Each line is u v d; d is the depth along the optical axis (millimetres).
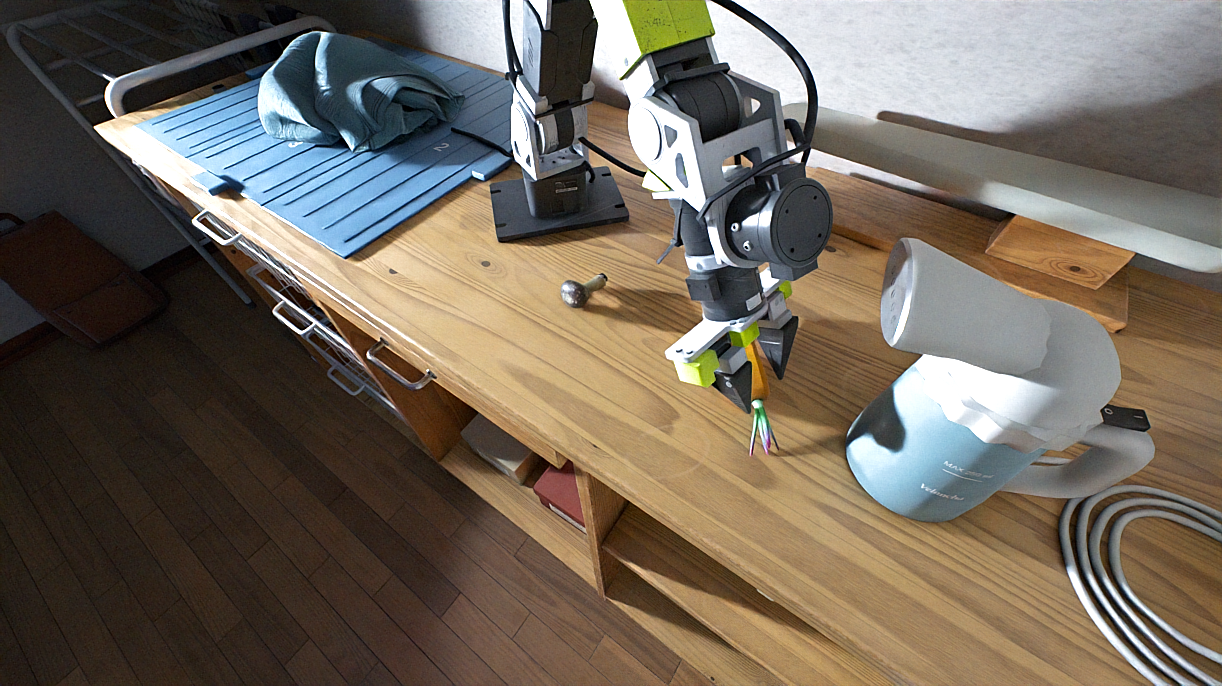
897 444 344
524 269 574
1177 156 480
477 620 1099
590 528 680
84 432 1439
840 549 364
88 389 1540
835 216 601
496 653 1058
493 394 461
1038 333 255
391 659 1055
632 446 422
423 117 750
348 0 1092
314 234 618
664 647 1058
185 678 1040
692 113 316
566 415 444
